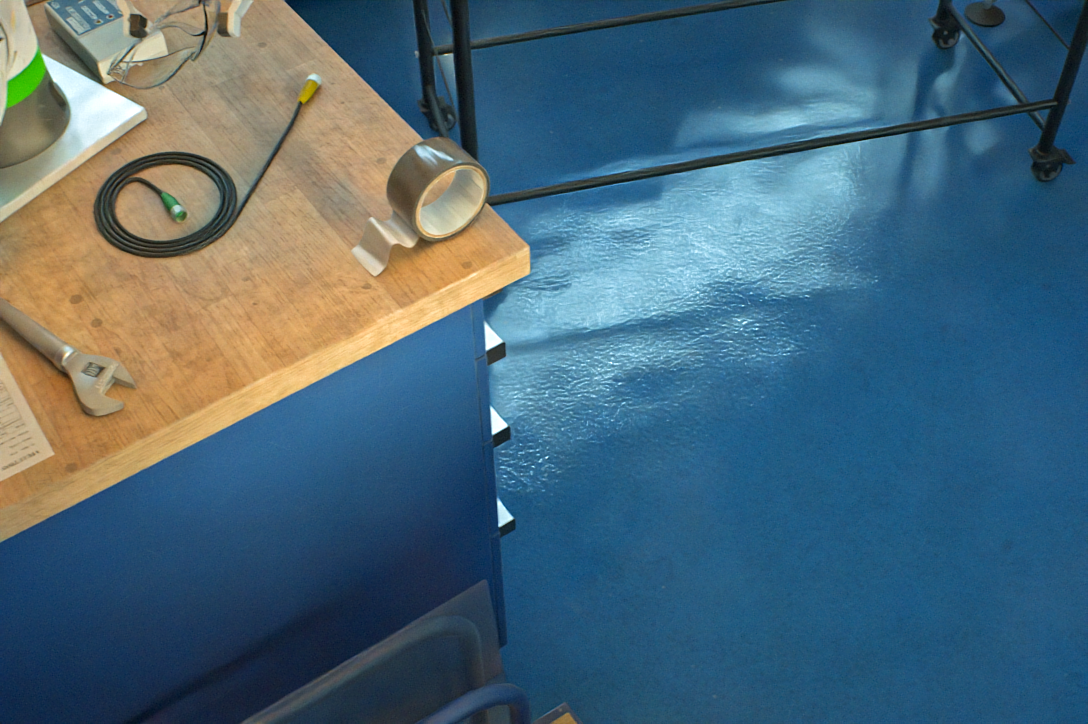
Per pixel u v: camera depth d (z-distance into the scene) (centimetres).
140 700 148.4
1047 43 300.8
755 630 203.1
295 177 139.7
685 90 291.5
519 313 248.5
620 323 246.1
